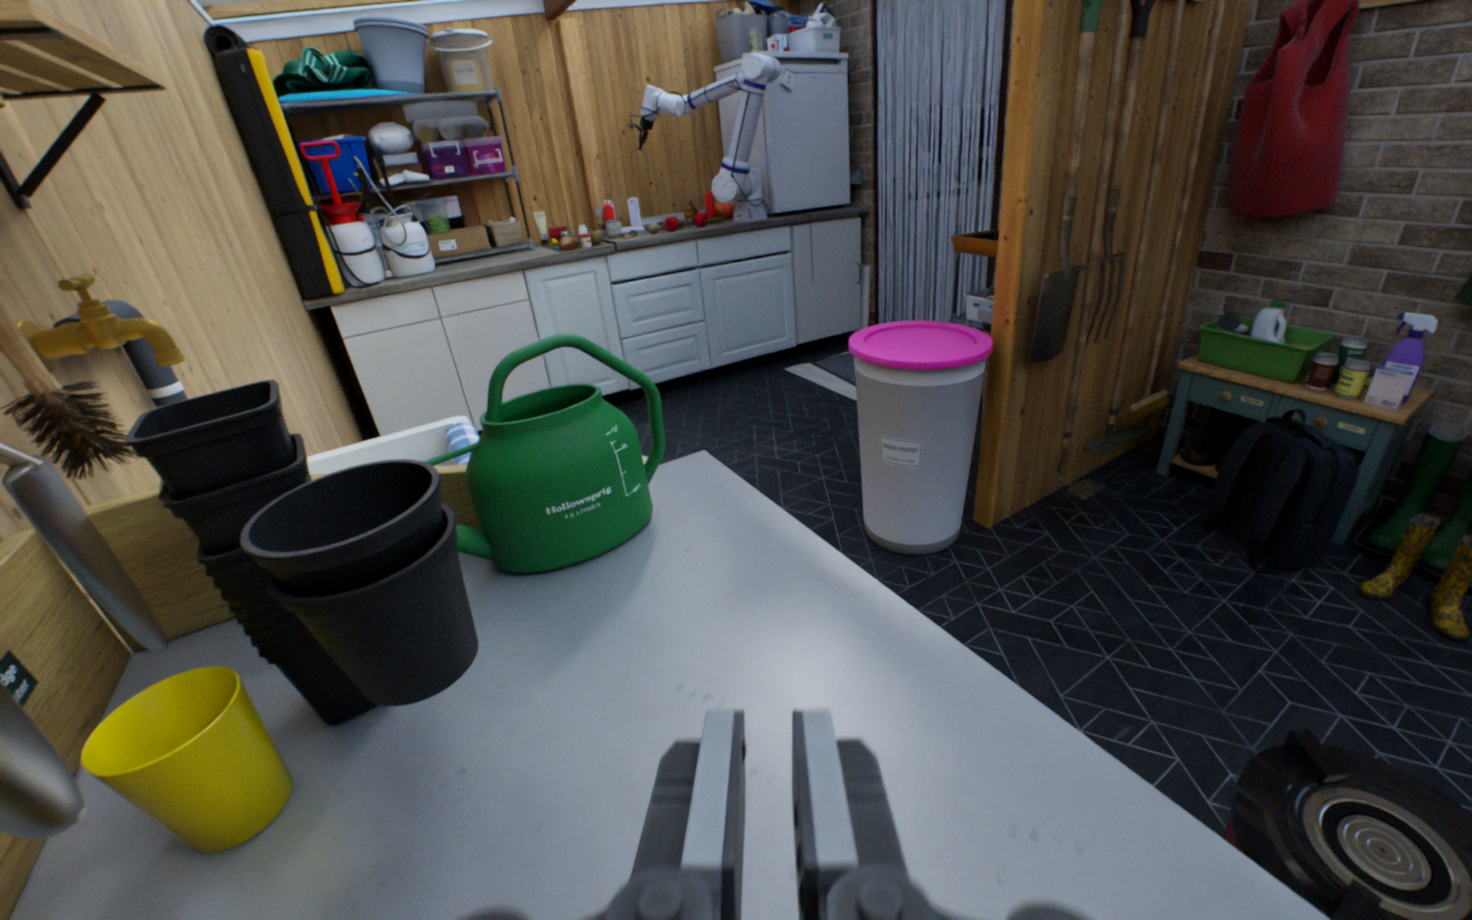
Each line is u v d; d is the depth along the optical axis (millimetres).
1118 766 342
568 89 3224
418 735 397
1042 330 1788
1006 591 1849
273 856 324
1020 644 1651
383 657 294
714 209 3534
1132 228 1976
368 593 270
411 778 368
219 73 2037
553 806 347
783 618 481
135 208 977
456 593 321
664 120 3565
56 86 615
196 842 317
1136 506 2198
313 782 367
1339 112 1722
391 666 299
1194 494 2237
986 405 1981
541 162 3294
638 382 582
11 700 285
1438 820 798
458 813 345
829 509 2343
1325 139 1752
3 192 618
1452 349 1755
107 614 464
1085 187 1758
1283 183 1855
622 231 3409
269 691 439
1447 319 1742
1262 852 799
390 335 2660
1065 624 1702
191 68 1691
